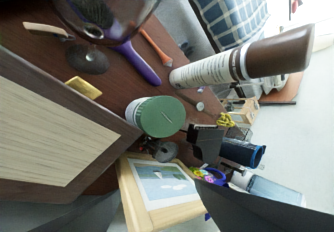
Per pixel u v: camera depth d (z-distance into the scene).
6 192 0.093
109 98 0.204
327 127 1.119
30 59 0.143
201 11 0.917
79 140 0.117
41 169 0.103
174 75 0.258
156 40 0.241
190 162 0.382
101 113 0.126
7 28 0.129
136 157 0.231
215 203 0.060
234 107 1.867
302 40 0.109
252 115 1.415
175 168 0.276
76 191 0.123
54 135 0.105
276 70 0.137
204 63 0.195
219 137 0.307
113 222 0.198
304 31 0.108
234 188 0.512
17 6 0.131
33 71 0.092
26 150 0.096
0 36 0.127
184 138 0.345
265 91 1.588
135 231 0.099
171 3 1.181
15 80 0.087
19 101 0.089
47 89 0.098
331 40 1.533
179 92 0.299
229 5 0.834
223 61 0.168
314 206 0.863
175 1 1.206
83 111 0.116
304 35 0.108
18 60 0.086
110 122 0.133
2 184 0.091
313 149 1.071
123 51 0.192
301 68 0.125
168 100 0.188
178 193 0.186
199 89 0.340
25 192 0.099
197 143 0.249
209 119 0.412
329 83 1.371
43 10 0.143
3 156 0.089
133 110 0.189
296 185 0.982
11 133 0.089
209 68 0.188
